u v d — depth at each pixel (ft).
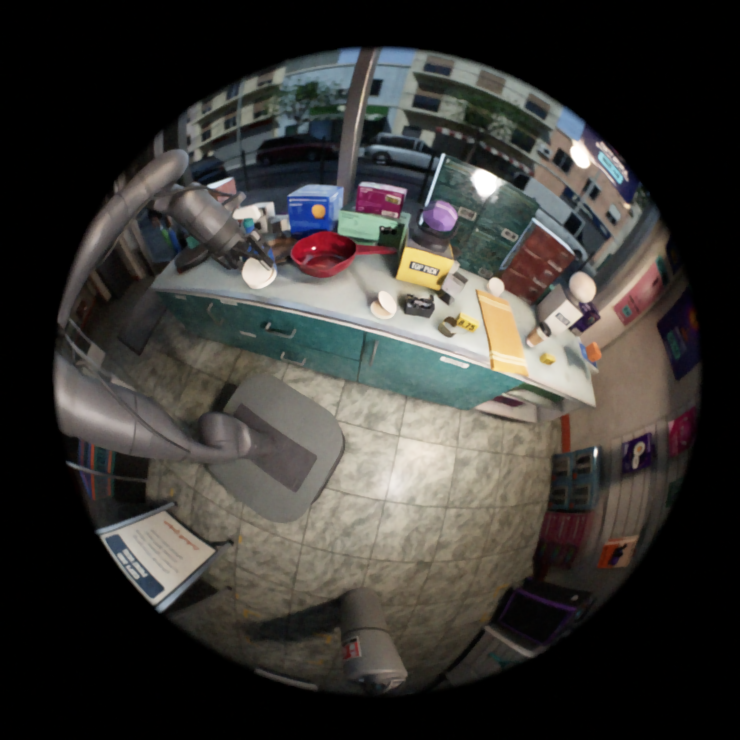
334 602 1.731
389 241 2.195
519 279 2.218
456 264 2.205
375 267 2.143
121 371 2.331
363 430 3.144
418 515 2.671
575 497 2.193
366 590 1.911
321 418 2.176
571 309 1.793
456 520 2.676
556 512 2.539
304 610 1.516
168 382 2.730
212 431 0.944
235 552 1.817
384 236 2.145
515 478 3.094
